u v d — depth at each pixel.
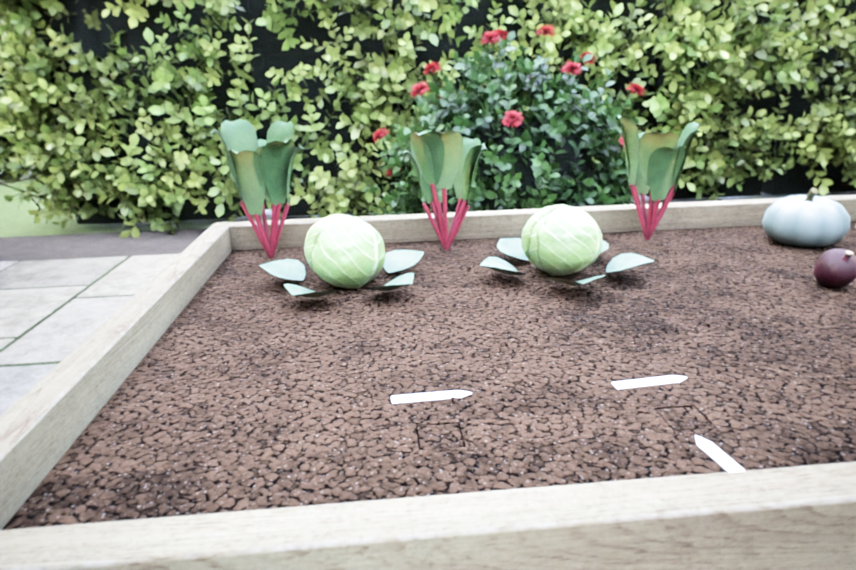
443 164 1.275
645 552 0.453
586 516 0.444
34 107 3.388
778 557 0.467
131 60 3.508
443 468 0.598
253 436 0.662
